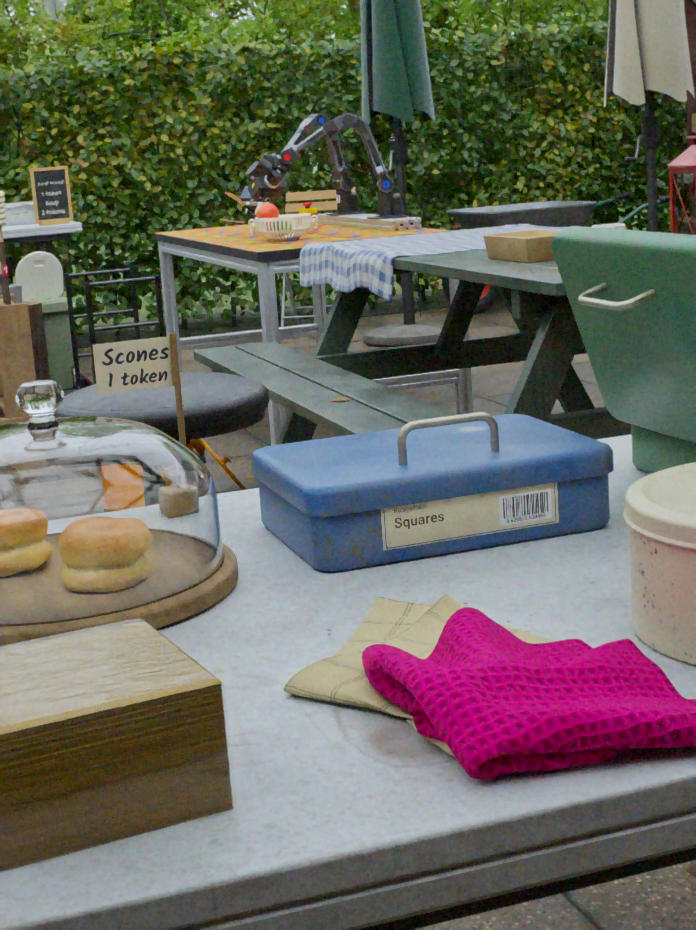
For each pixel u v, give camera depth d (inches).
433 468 45.20
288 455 48.56
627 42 252.35
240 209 341.80
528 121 360.68
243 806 29.17
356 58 346.30
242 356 174.79
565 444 47.25
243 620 40.65
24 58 821.38
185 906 26.18
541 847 28.51
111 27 848.15
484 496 45.45
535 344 128.64
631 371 51.09
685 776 29.19
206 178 337.35
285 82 340.42
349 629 39.29
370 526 44.43
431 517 45.00
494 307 352.46
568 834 28.50
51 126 323.53
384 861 27.31
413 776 30.00
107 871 26.88
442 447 48.11
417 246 167.78
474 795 28.93
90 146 328.26
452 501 45.13
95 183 330.11
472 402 210.70
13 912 25.61
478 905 30.05
